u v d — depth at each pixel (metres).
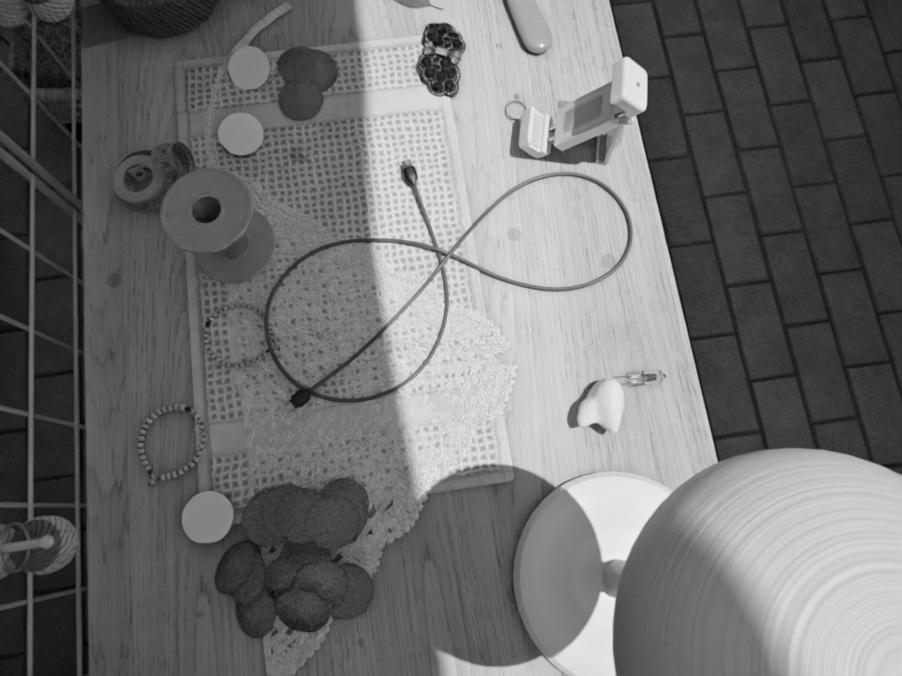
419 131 0.602
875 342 1.354
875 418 1.317
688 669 0.217
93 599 0.503
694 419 0.548
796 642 0.204
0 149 0.567
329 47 0.621
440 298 0.562
